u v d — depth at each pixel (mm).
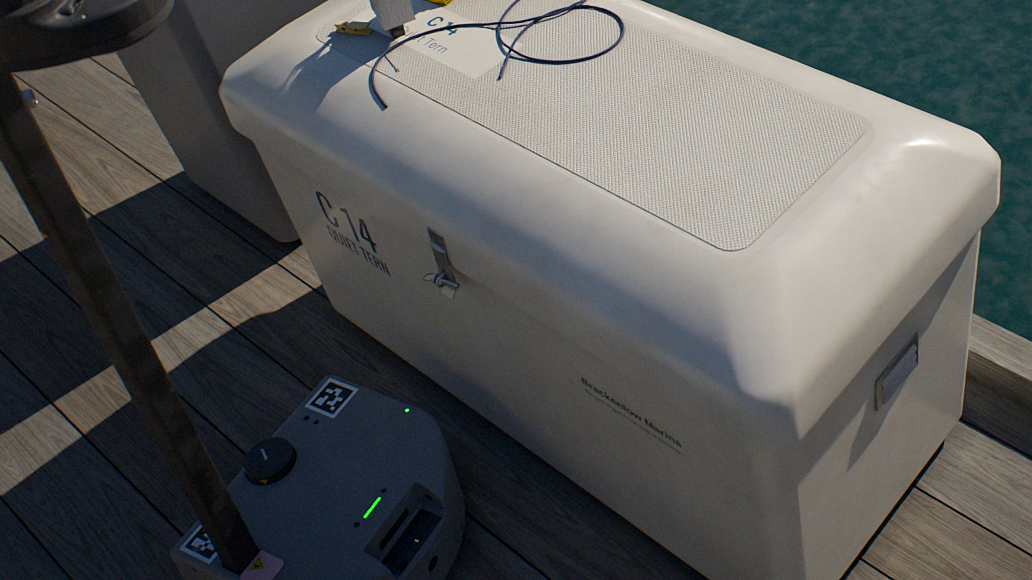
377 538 1754
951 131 1674
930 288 1655
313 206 2037
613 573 1835
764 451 1416
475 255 1649
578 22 1926
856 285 1485
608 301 1508
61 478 2076
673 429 1571
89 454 2111
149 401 1516
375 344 2250
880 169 1590
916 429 1803
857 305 1473
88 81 3047
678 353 1440
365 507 1783
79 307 2427
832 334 1442
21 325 2380
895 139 1632
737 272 1464
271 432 2110
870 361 1571
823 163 1601
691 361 1429
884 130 1647
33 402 2218
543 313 1600
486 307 1770
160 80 2342
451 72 1850
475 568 1864
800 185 1571
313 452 1872
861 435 1633
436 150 1723
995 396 2024
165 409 1540
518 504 1947
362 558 1717
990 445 1949
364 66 1888
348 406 1937
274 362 2239
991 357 2002
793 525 1556
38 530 1996
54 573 1928
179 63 2197
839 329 1450
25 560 1953
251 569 1719
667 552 1854
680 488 1661
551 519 1919
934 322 1712
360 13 2009
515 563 1864
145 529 1977
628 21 1916
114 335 1451
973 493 1883
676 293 1468
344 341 2264
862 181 1574
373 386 2171
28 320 2389
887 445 1727
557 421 1831
